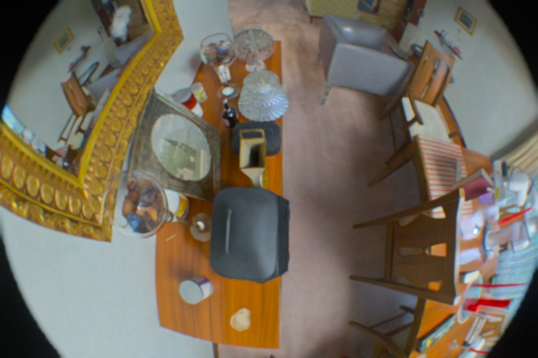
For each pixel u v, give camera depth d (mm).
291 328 1074
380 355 589
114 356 167
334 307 1121
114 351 183
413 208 685
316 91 1780
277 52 944
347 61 1164
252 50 773
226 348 998
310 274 1224
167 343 478
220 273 417
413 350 382
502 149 789
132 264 446
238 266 417
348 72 1266
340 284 1185
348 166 1497
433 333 364
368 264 1224
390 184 1435
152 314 468
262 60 916
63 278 146
